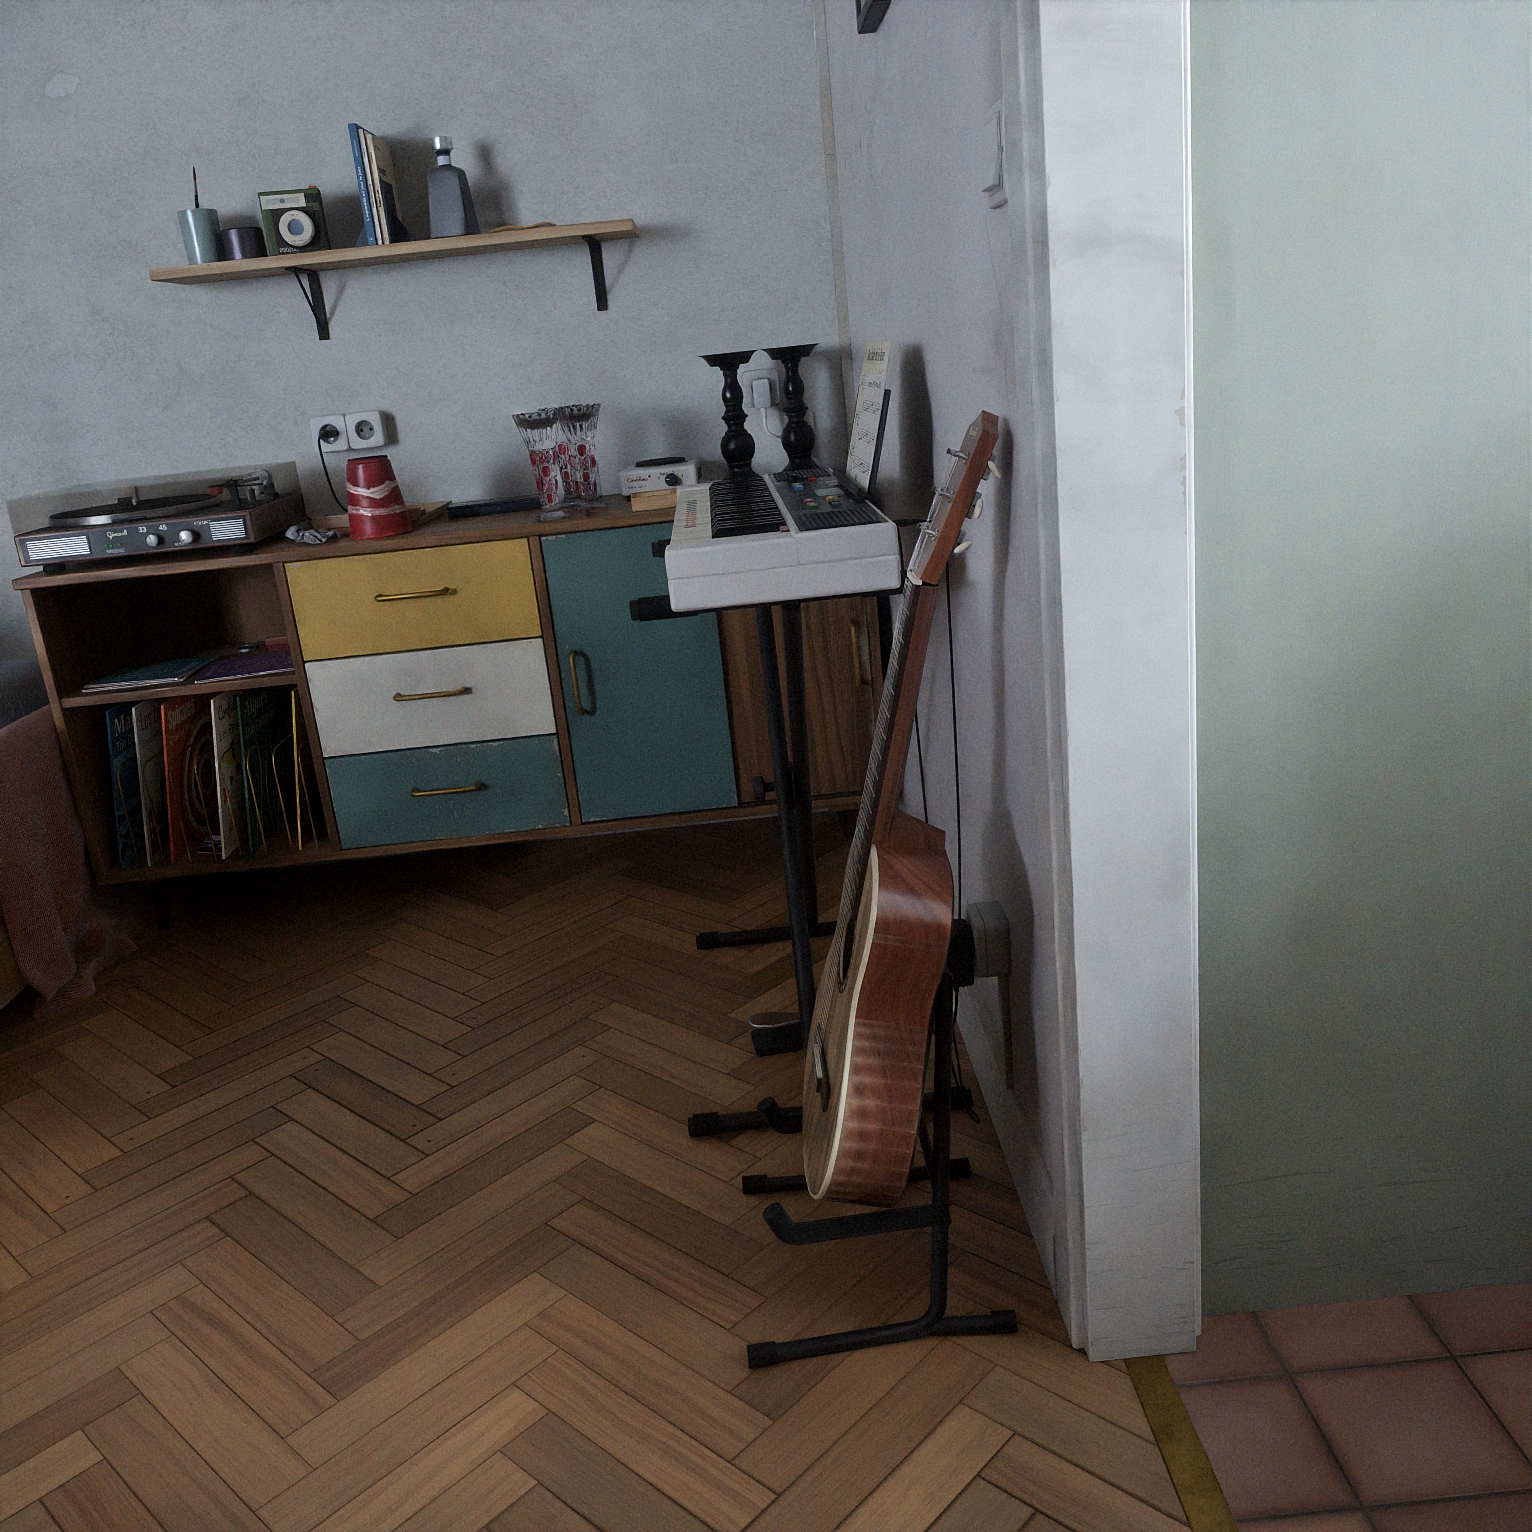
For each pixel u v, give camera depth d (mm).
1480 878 1278
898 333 2016
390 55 2595
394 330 2738
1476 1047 1330
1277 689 1219
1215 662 1210
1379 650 1212
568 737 2547
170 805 2595
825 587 1526
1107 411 1096
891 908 1325
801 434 2652
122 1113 2053
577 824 2596
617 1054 2072
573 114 2633
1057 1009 1275
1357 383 1144
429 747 2551
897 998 1355
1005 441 1318
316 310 2717
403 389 2771
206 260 2577
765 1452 1298
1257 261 1114
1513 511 1179
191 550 2596
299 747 2581
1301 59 1071
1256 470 1163
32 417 2766
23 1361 1533
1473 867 1275
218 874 2970
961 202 1414
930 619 1329
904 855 1375
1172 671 1160
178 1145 1947
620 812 2597
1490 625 1208
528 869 2879
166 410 2769
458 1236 1674
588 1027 2166
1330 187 1099
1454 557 1189
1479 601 1201
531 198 2675
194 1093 2090
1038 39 1019
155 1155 1928
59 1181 1888
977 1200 1638
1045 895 1275
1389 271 1119
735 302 2742
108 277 2693
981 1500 1220
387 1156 1864
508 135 2641
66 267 2686
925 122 1583
